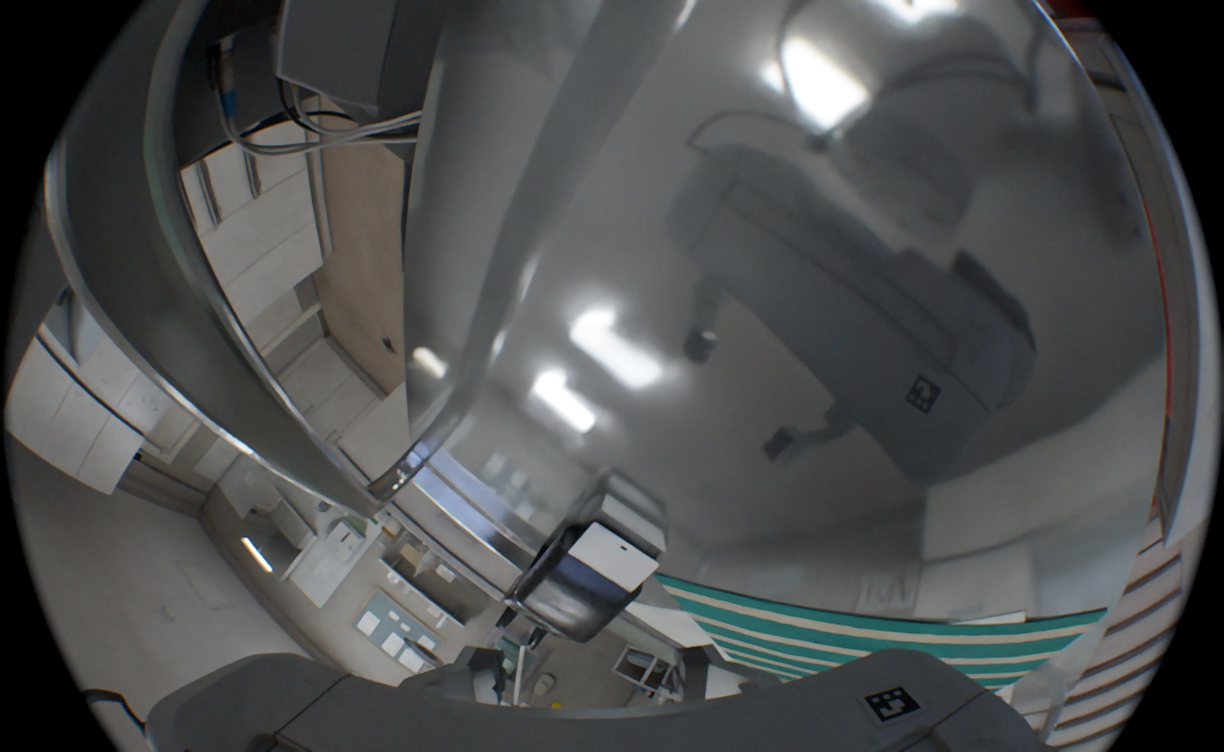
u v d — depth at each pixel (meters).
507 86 0.065
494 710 0.068
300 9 0.075
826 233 0.057
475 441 0.230
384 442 1.507
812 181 0.052
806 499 0.108
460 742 0.053
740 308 0.078
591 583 0.209
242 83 0.117
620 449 0.143
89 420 0.450
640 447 0.135
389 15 0.131
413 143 0.307
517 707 0.071
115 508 0.784
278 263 1.478
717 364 0.092
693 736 0.059
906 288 0.054
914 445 0.073
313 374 2.922
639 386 0.113
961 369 0.056
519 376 0.145
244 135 0.221
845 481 0.094
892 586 0.114
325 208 1.601
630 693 3.357
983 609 0.091
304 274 1.737
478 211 0.096
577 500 0.205
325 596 2.570
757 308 0.076
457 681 0.093
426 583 3.099
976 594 0.089
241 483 2.535
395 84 0.194
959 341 0.053
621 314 0.097
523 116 0.069
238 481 2.523
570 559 0.208
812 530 0.116
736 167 0.058
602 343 0.108
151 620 0.610
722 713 0.067
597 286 0.095
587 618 0.214
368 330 2.424
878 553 0.106
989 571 0.079
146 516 1.170
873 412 0.075
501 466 0.235
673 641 0.408
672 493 0.146
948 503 0.076
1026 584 0.069
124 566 0.616
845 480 0.093
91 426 0.468
